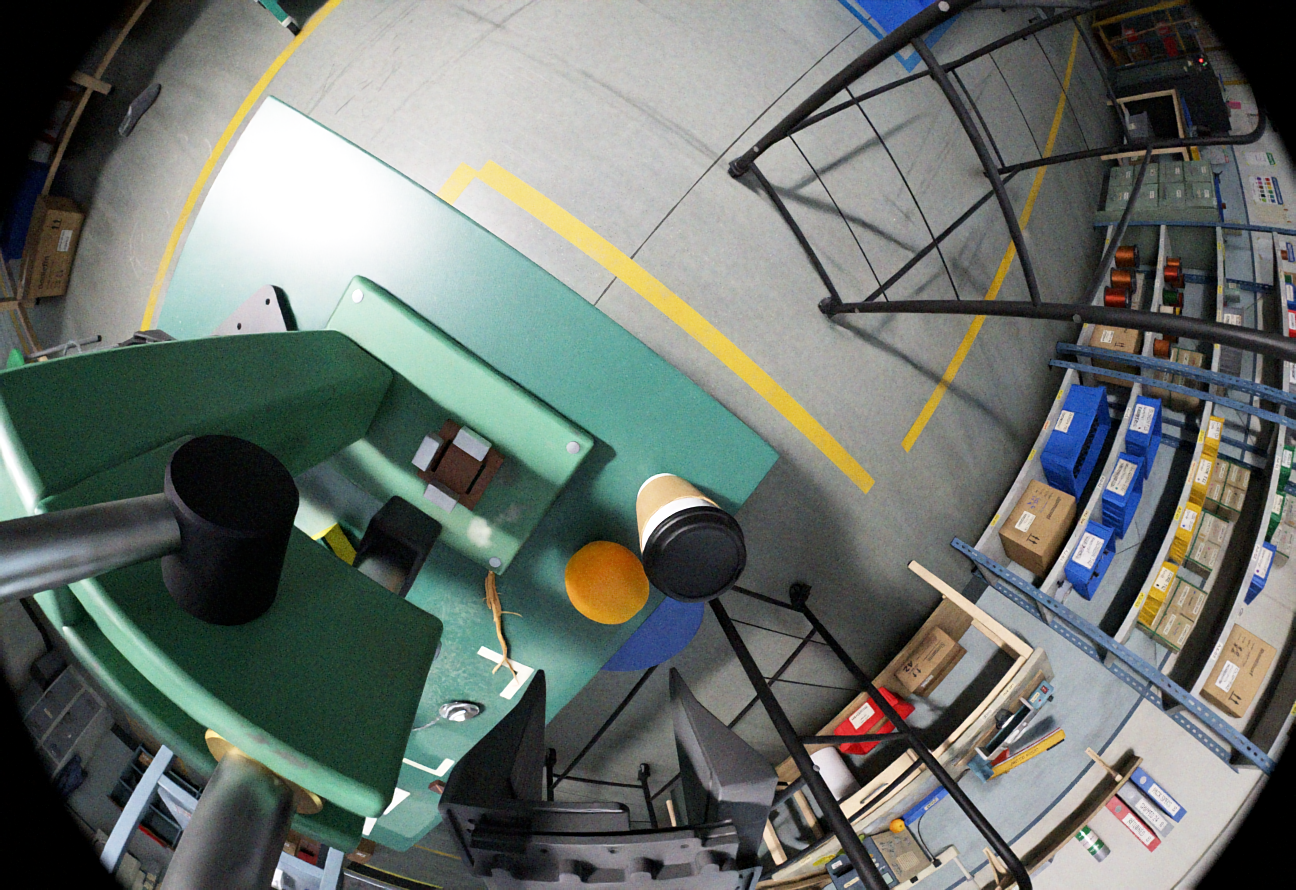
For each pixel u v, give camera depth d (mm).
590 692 1342
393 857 1610
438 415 256
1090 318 345
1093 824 451
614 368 294
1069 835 448
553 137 831
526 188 860
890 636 1665
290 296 218
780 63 861
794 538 1325
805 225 1034
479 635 333
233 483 50
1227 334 131
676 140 895
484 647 337
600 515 324
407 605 99
